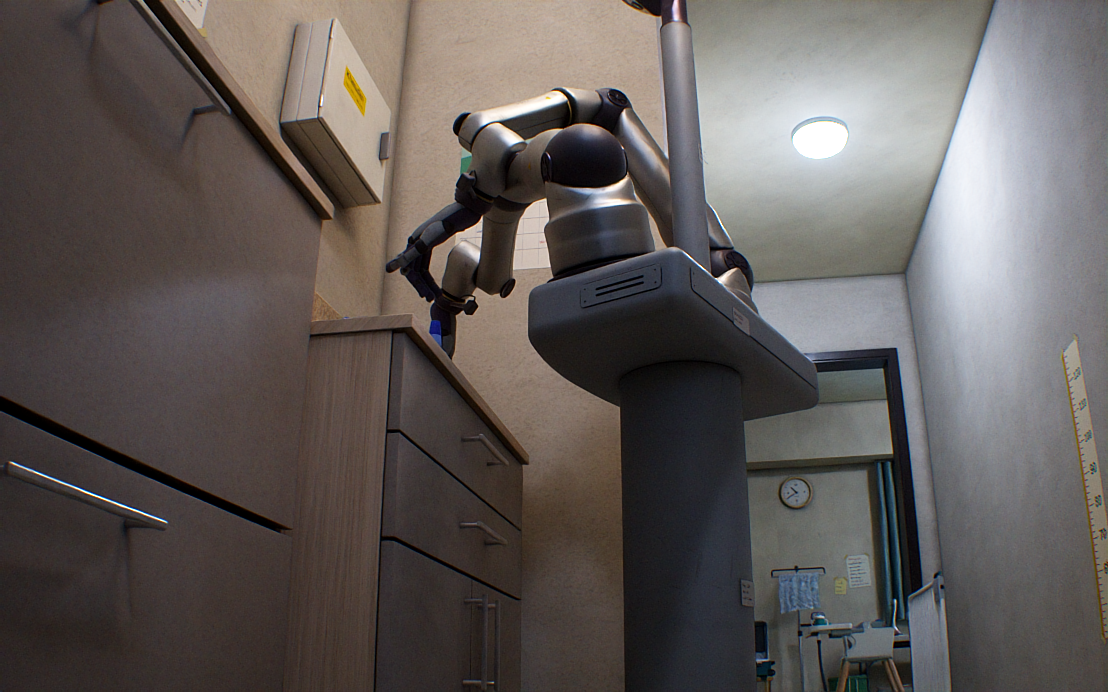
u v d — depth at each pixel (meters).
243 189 1.055
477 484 1.602
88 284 0.761
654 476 1.179
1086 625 2.587
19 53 0.669
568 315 1.131
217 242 0.991
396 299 2.247
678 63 1.439
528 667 1.892
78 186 0.750
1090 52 2.295
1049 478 2.929
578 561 1.951
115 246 0.803
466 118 1.482
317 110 1.715
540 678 1.880
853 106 3.704
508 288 1.809
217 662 0.925
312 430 1.249
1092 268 2.461
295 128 1.739
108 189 0.794
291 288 1.174
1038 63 2.710
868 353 5.047
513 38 2.466
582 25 2.441
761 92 3.638
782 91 3.627
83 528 0.732
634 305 1.081
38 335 0.692
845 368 5.173
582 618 1.908
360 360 1.273
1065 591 2.778
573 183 1.186
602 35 2.417
